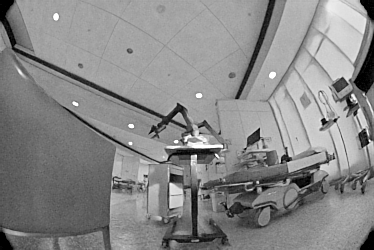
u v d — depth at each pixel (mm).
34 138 150
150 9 1663
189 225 1243
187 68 3109
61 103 3092
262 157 1909
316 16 733
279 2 1020
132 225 1043
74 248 246
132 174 8413
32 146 140
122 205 2096
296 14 986
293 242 333
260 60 2311
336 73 847
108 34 1974
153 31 2131
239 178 1103
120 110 3983
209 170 4768
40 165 157
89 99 3196
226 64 2946
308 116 1745
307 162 1049
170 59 2841
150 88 3735
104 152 477
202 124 1483
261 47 2142
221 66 3017
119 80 3316
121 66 2876
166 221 1319
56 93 2594
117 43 2245
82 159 338
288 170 1045
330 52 830
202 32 2194
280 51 1843
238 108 3167
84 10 1214
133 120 4391
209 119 5458
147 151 9875
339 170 820
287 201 879
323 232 210
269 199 941
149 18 1843
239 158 2369
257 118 3014
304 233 353
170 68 3096
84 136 366
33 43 1005
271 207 1020
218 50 2590
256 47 2269
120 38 2146
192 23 2008
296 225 531
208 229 1058
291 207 834
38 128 167
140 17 1789
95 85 3213
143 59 2776
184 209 2378
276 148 2588
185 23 2009
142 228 1008
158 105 4531
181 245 688
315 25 889
